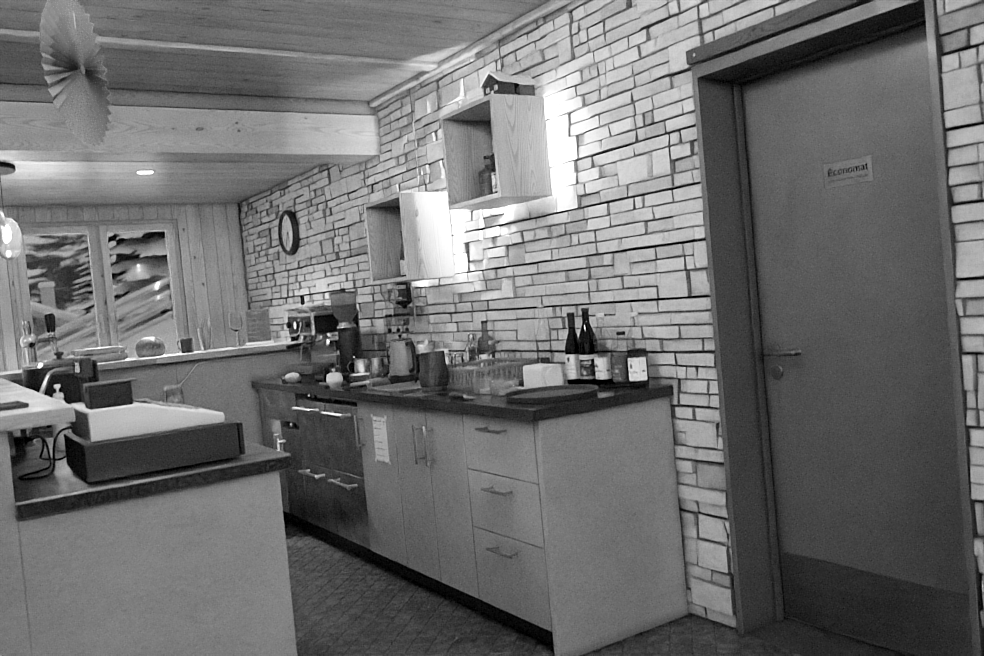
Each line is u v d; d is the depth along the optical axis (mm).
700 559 3356
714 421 3220
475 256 4510
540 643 3284
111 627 2300
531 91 3817
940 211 2439
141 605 2341
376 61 4355
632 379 3400
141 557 2344
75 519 2259
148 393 5275
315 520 4994
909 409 2803
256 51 4026
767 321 3241
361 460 4374
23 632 2190
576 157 3745
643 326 3521
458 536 3613
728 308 3193
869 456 2939
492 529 3383
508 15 3880
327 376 4633
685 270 3314
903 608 2886
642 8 3335
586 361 3634
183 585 2401
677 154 3250
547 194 3823
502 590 3364
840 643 3041
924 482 2784
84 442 2401
